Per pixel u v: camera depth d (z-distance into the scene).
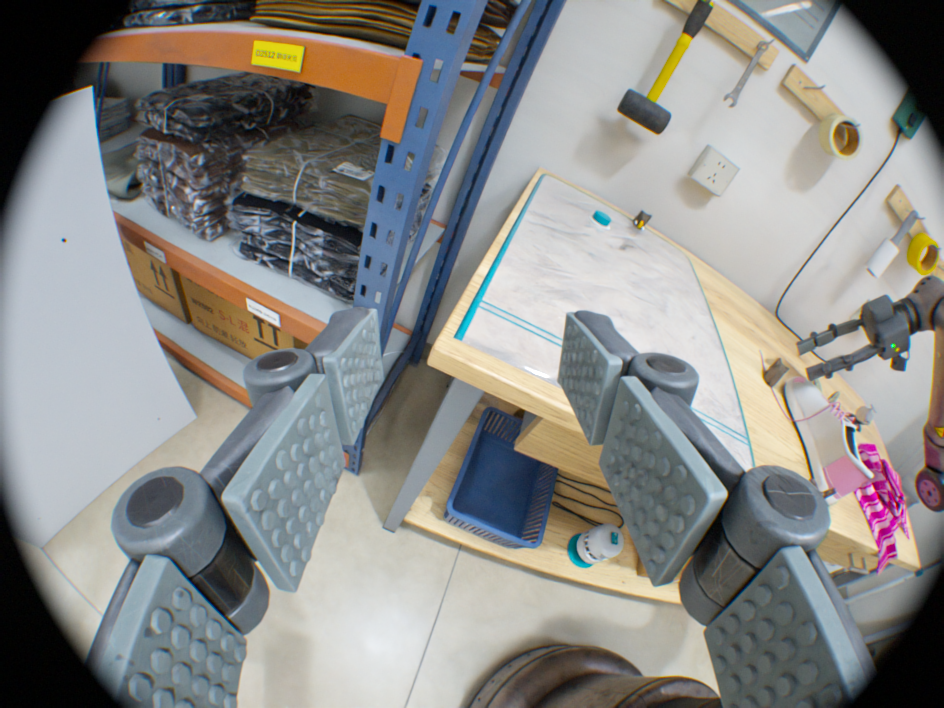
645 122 0.569
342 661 0.635
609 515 0.959
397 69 0.269
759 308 0.769
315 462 0.059
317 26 0.306
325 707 0.542
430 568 0.871
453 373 0.313
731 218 0.703
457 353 0.302
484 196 0.858
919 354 0.660
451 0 0.216
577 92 0.628
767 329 0.694
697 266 0.732
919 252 0.454
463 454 0.934
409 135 0.318
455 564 0.900
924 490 0.319
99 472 0.567
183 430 0.821
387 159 0.362
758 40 0.405
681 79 0.539
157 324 0.853
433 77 0.673
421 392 1.226
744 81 0.455
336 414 0.078
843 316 0.729
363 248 0.429
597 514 0.949
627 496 0.064
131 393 0.594
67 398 0.421
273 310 0.564
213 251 0.583
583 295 0.437
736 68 0.476
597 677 0.573
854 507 0.402
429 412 1.188
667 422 0.055
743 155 0.597
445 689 0.665
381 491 0.963
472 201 0.825
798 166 0.555
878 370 0.772
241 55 0.269
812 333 0.474
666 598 0.829
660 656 0.856
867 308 0.381
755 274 0.769
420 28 0.239
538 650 0.742
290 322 0.573
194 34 0.245
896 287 0.594
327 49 0.262
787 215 0.639
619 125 0.652
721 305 0.638
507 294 0.380
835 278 0.676
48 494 0.410
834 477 0.353
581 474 0.444
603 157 0.713
